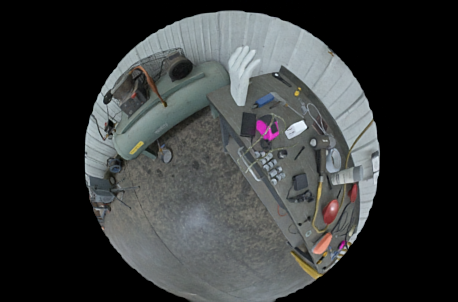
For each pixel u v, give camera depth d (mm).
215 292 753
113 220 936
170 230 1075
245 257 1024
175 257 966
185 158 1282
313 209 356
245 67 264
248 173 1045
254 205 1189
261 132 382
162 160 1234
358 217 265
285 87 488
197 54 820
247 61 241
